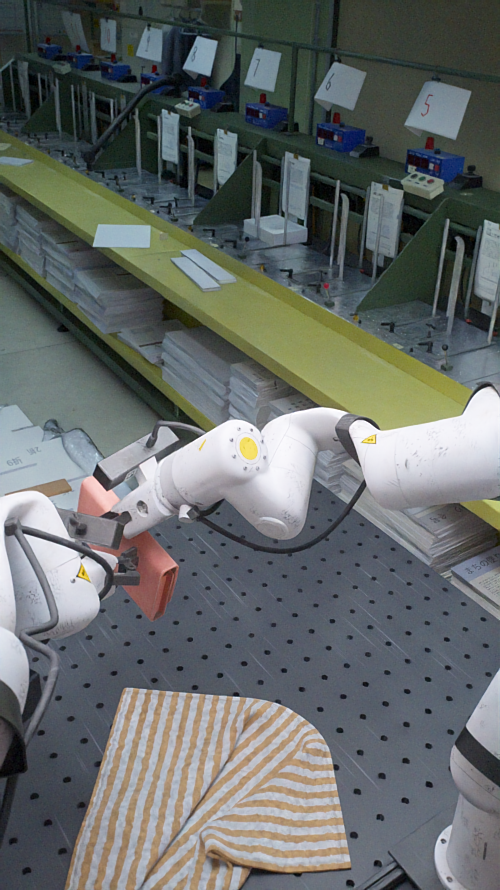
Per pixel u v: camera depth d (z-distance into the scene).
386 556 1.742
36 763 1.249
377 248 3.228
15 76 6.801
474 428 0.815
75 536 0.955
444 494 0.839
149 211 4.156
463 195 3.122
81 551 0.763
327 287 3.059
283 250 3.699
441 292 3.284
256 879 1.109
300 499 0.946
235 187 4.017
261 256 3.604
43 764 1.249
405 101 4.584
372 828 1.184
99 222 4.158
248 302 3.276
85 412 4.095
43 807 1.186
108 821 1.154
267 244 3.766
